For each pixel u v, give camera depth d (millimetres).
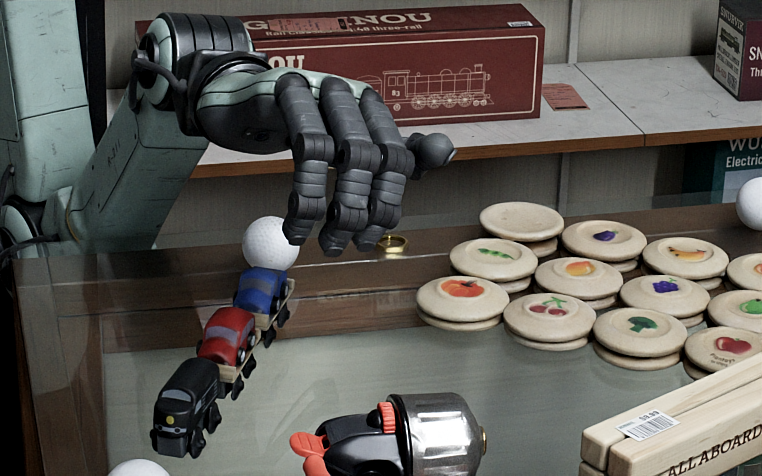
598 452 1069
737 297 1314
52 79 1529
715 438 1096
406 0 3035
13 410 1862
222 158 2679
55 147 1532
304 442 1034
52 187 1541
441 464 1026
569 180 3232
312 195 1084
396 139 1121
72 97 1541
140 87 1348
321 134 1094
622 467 1055
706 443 1091
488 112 2859
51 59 1527
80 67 1545
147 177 1378
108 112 2832
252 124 1176
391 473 1038
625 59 3184
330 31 2777
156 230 1448
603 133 2837
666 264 1361
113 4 2897
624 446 1060
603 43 3162
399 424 1033
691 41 3209
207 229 3070
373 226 1108
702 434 1085
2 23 1511
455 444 1029
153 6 2917
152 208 1419
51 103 1529
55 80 1530
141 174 1372
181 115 1263
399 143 1120
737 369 1154
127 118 1372
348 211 1088
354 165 1087
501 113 2866
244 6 2960
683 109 2951
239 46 1303
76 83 1543
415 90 2814
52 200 1494
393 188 1107
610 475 1065
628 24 3164
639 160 3259
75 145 1544
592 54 3163
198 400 1103
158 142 1342
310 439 1041
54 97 1530
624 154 3246
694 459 1092
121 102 1390
